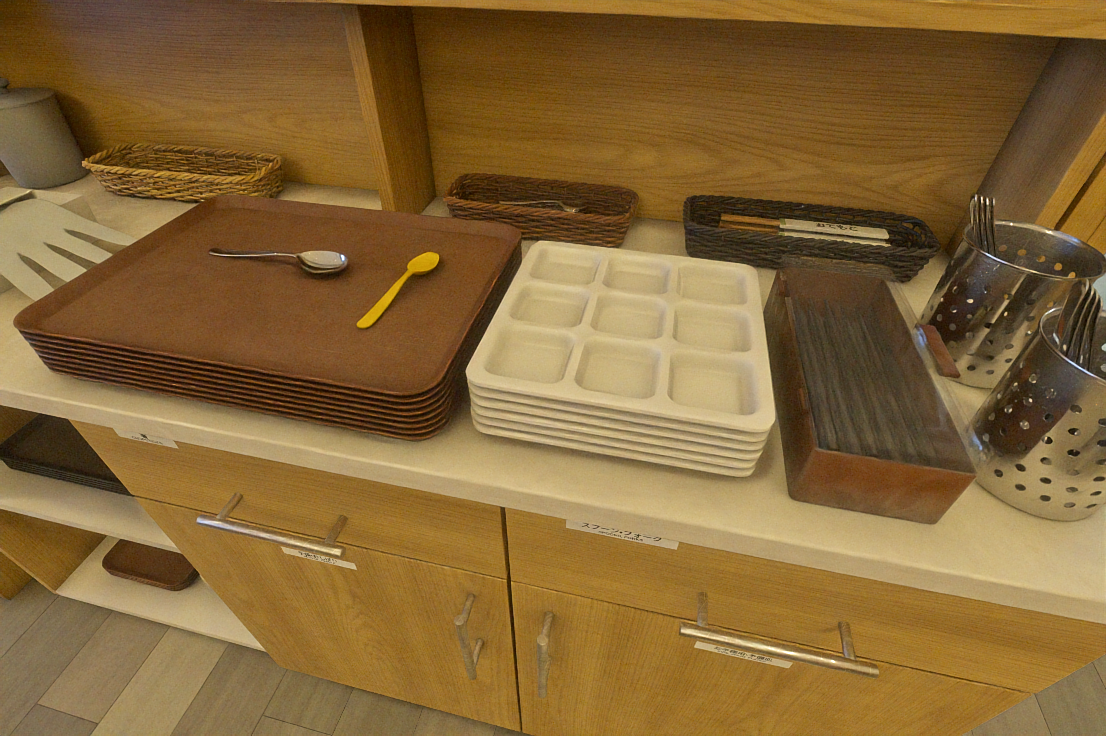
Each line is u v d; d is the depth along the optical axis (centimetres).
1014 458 40.3
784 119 67.6
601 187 75.9
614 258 56.9
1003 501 42.3
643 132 72.4
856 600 46.0
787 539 39.7
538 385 41.3
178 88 83.3
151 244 60.3
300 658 95.6
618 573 51.9
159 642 114.5
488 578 58.7
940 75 61.1
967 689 51.7
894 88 62.9
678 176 75.2
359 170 85.6
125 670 110.2
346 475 51.3
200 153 90.1
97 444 58.9
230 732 102.1
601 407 40.7
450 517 52.0
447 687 87.4
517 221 72.3
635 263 56.9
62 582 113.1
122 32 79.3
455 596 63.6
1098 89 50.3
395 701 106.5
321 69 76.5
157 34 78.4
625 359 46.1
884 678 53.8
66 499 90.0
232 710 104.9
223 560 73.0
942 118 63.8
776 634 52.8
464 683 84.1
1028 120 59.8
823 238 67.5
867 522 40.8
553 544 51.0
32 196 73.2
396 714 104.8
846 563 39.7
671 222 79.3
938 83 61.7
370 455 45.4
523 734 102.4
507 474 44.0
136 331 48.8
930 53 60.0
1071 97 53.7
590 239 75.1
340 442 46.5
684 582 50.3
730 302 52.9
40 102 82.2
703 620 48.5
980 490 43.1
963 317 49.7
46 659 111.6
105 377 48.9
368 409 43.7
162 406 49.6
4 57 86.4
